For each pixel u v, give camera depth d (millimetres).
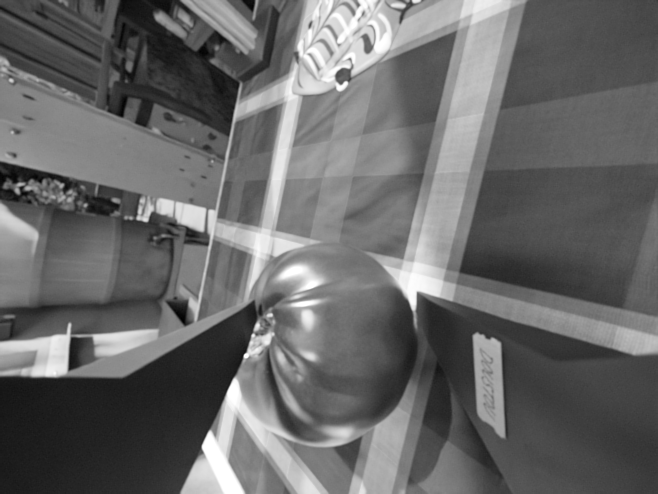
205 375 68
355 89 163
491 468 93
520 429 50
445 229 114
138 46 1039
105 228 1355
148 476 50
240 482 203
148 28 1014
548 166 91
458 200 111
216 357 73
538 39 98
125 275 1381
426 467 108
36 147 650
